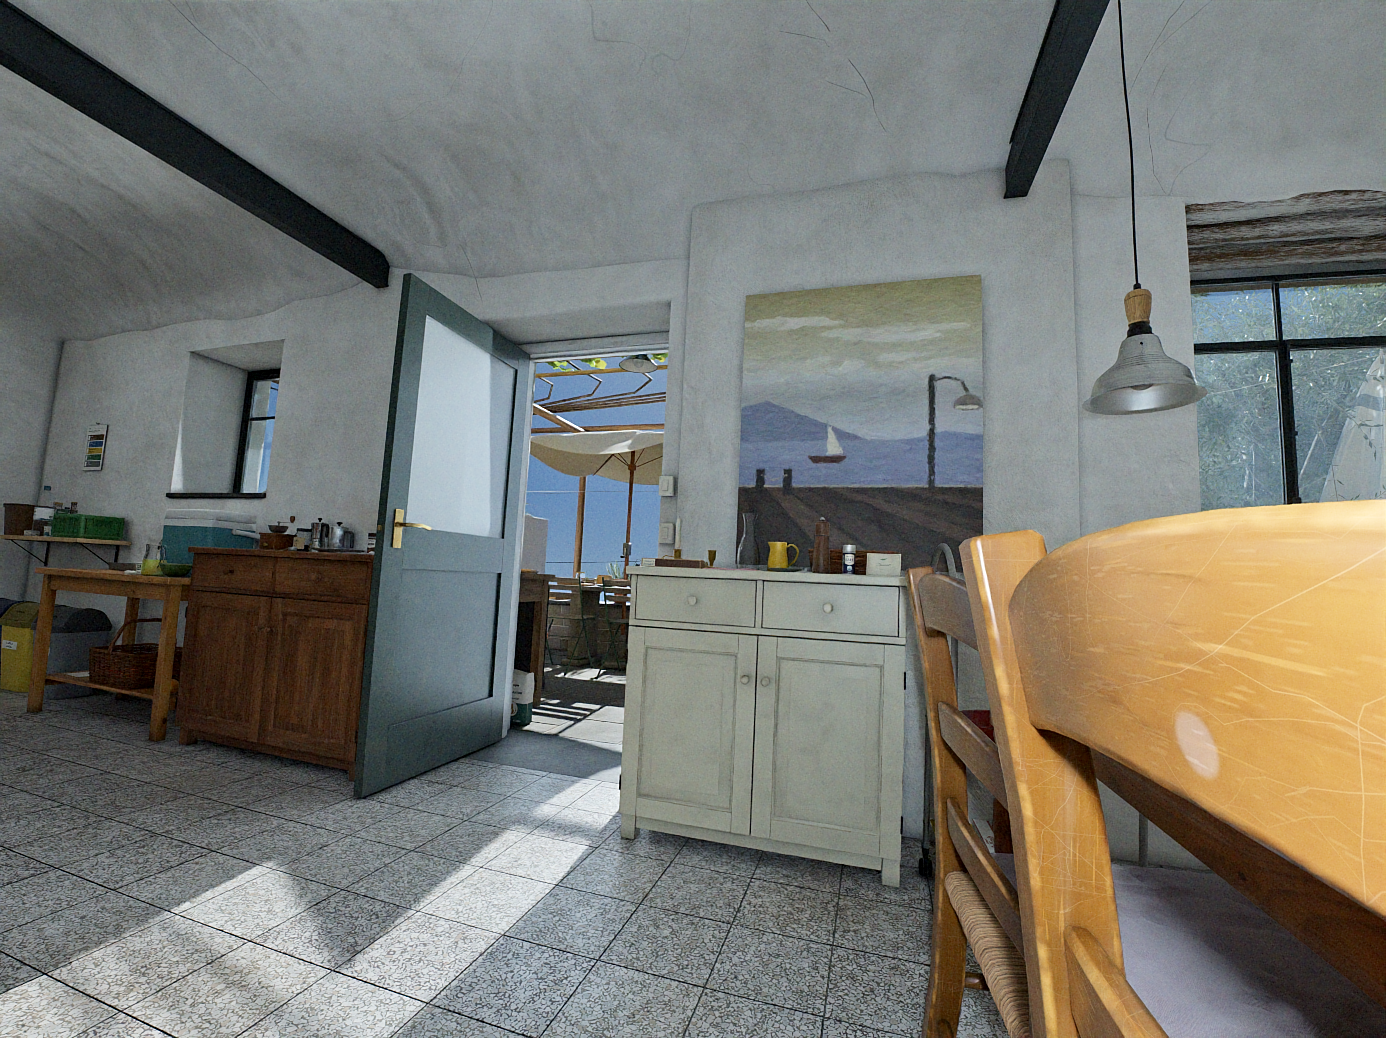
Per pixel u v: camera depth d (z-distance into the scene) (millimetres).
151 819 1821
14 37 1645
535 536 6088
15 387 3687
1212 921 615
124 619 3304
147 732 2707
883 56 1942
